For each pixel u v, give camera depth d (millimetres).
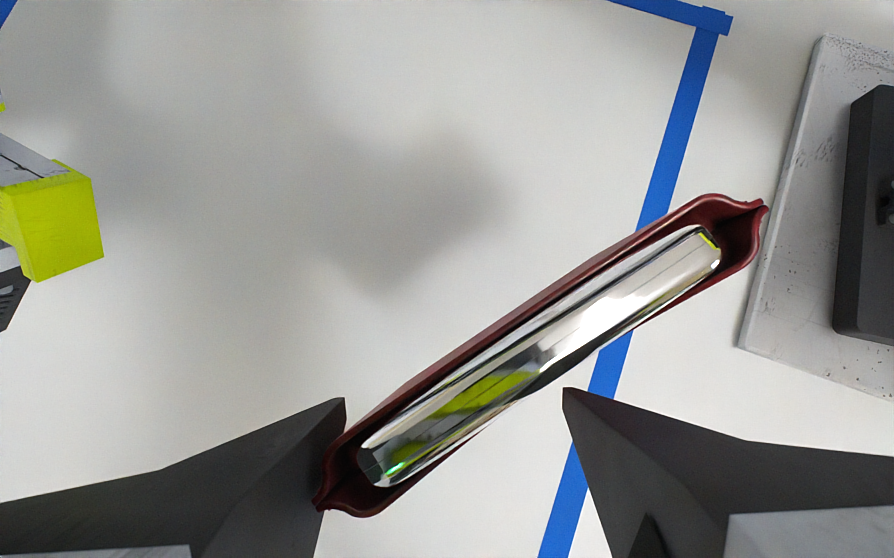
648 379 237
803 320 231
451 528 225
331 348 243
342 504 75
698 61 269
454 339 242
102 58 277
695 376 236
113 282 252
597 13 276
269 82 272
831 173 245
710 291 244
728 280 245
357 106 268
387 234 253
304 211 257
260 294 249
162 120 269
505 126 264
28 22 283
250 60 275
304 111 268
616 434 72
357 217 256
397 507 228
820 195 243
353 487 82
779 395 234
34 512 50
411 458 76
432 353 241
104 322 248
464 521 226
